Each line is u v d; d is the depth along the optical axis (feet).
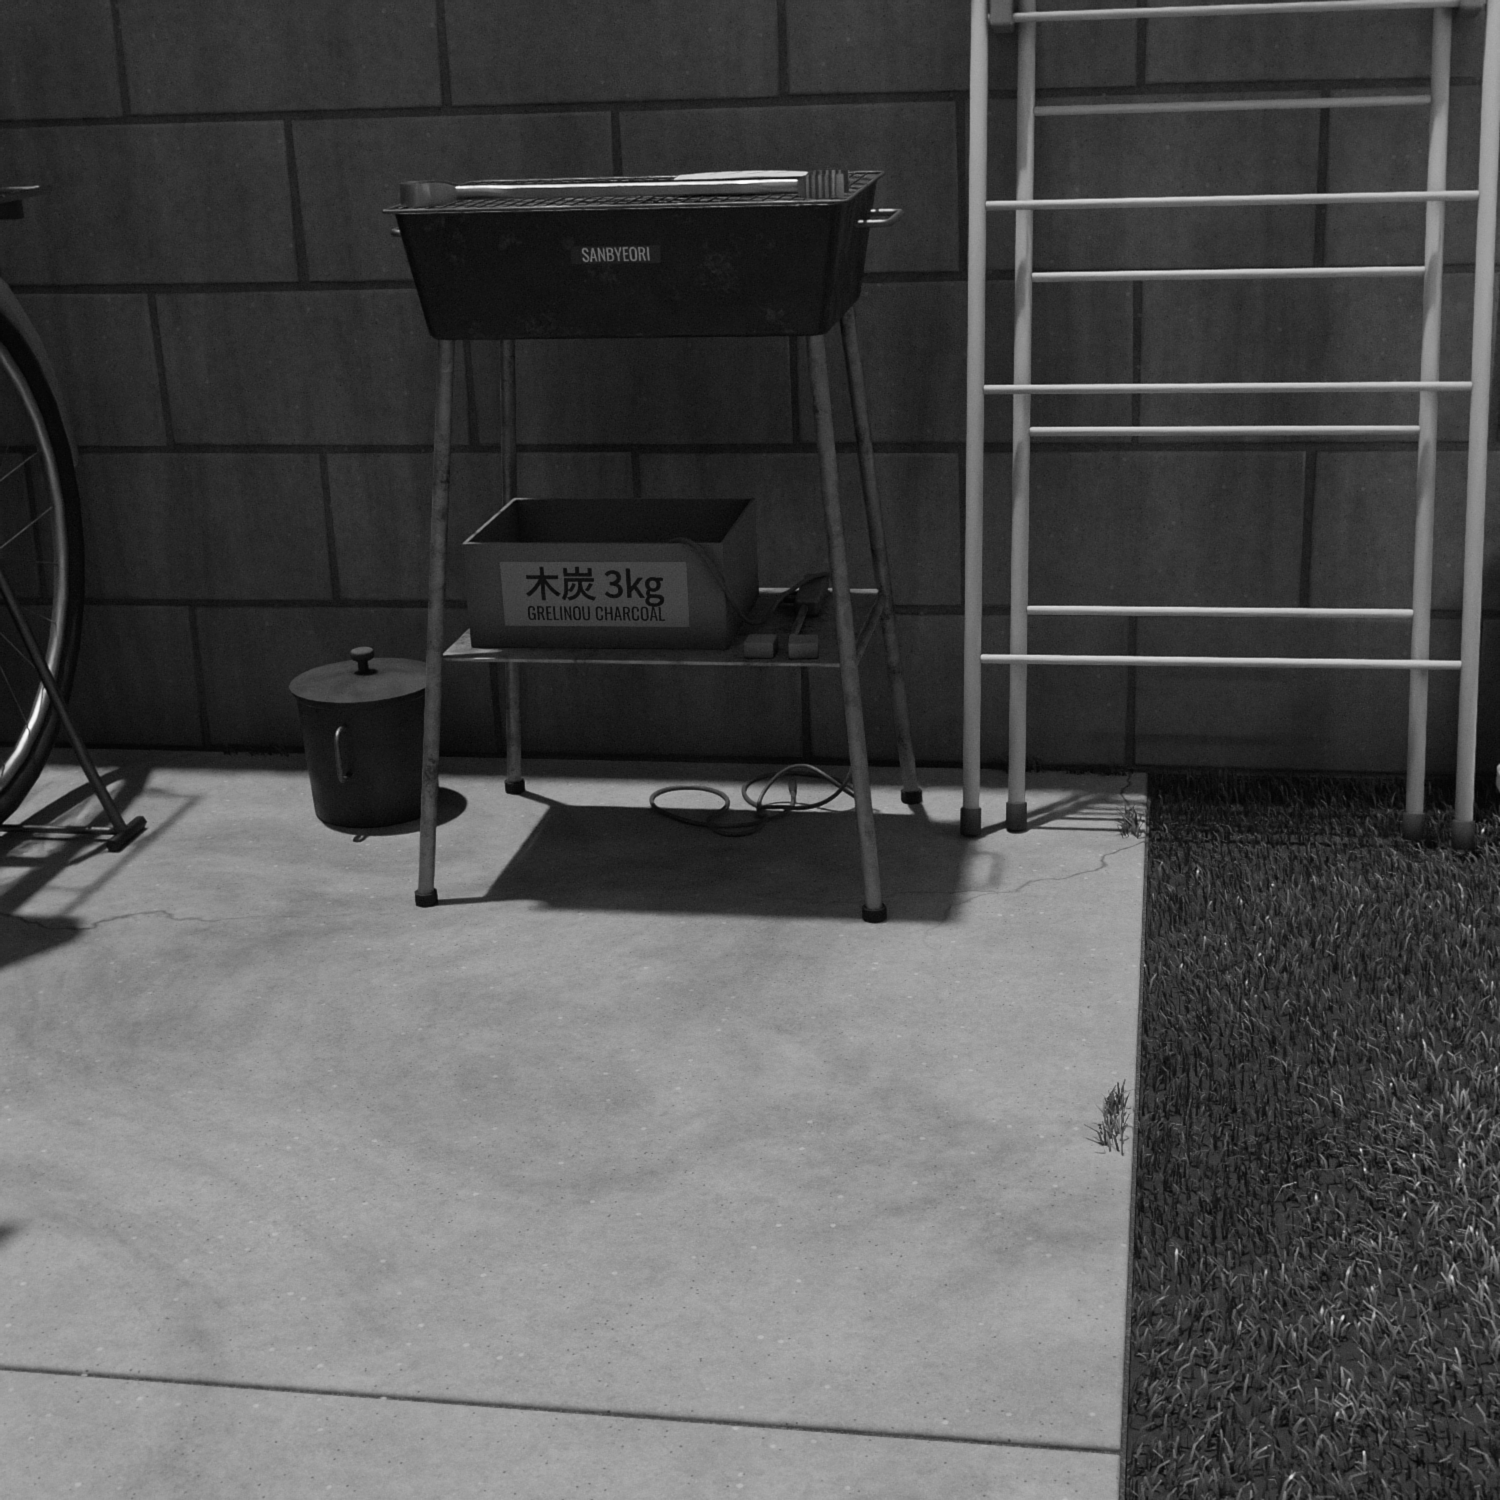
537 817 8.799
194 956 7.666
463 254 7.343
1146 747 9.002
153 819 8.946
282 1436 5.115
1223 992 7.171
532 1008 7.178
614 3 8.399
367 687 8.647
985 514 8.802
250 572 9.426
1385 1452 4.961
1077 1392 5.154
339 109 8.717
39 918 8.034
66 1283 5.756
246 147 8.824
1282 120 8.127
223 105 8.785
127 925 7.943
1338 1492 4.840
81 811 9.066
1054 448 8.681
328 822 8.812
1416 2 7.780
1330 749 8.871
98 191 8.991
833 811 8.735
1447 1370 5.236
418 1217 5.995
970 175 8.116
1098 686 8.950
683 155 8.542
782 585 9.042
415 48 8.581
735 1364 5.309
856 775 7.610
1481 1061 6.576
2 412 9.380
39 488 9.468
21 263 9.151
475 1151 6.319
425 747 7.865
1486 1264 5.587
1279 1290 5.574
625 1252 5.792
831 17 8.280
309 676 8.843
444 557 7.709
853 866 8.197
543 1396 5.220
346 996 7.317
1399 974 7.152
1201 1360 5.310
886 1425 5.068
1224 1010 7.034
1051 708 9.014
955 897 7.891
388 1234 5.920
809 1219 5.909
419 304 8.914
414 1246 5.859
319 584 9.389
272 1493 4.923
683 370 8.816
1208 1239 5.806
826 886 8.030
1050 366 8.563
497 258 7.330
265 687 9.594
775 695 9.201
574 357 8.875
